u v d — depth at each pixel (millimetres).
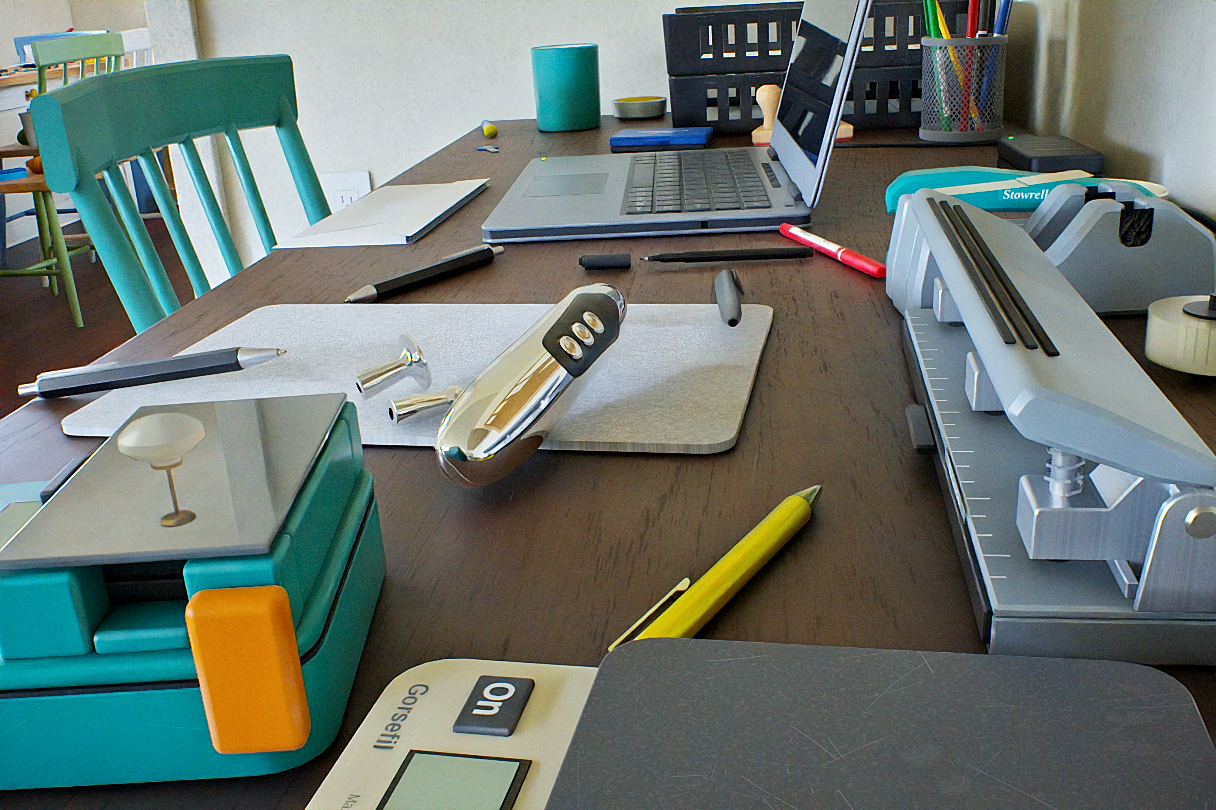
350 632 296
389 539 378
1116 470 296
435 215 884
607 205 844
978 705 222
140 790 262
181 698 254
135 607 263
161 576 270
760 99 1163
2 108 3686
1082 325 353
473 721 243
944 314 494
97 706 254
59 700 253
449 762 231
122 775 260
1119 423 266
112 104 949
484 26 1526
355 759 235
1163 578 273
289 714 249
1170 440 267
